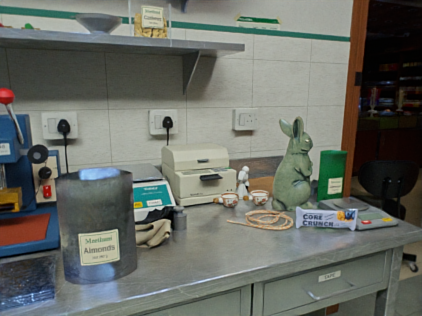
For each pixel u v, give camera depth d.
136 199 0.918
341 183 1.080
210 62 1.287
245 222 0.917
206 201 1.056
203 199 1.050
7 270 0.633
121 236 0.630
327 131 1.589
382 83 8.040
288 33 1.397
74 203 0.588
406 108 7.787
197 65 1.269
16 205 0.767
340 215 0.851
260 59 1.370
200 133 1.332
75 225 0.597
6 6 0.999
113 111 1.182
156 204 0.916
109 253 0.620
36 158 0.763
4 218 0.861
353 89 1.592
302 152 0.979
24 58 1.044
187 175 1.016
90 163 1.188
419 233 0.874
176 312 0.662
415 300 1.989
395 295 0.938
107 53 1.136
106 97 1.164
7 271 0.630
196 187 1.032
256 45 1.350
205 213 0.982
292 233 0.848
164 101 1.248
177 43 0.993
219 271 0.668
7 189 0.778
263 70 1.386
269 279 0.741
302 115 1.512
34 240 0.733
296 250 0.758
